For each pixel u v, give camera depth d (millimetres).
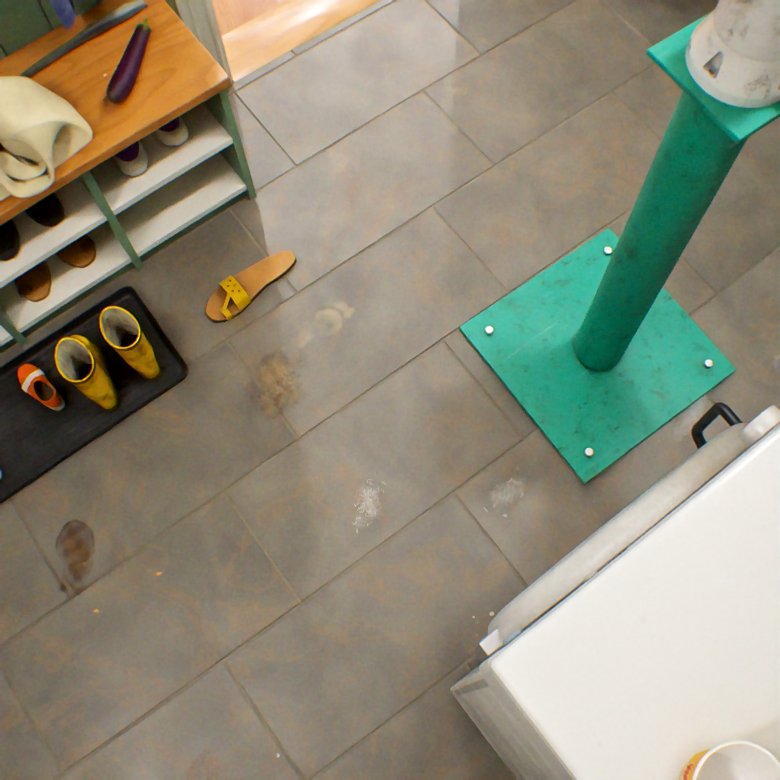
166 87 1753
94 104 1742
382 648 1817
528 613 1202
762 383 2012
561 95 2305
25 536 1908
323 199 2199
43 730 1763
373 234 2161
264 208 2192
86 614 1847
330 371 2036
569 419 1974
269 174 2228
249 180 2127
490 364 2023
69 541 1902
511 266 2126
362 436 1980
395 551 1889
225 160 2163
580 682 856
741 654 862
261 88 2325
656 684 854
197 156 1942
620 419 1972
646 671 859
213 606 1852
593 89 2311
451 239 2154
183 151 1947
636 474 1940
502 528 1903
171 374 2032
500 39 2374
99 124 1724
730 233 2152
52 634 1833
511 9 2413
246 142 2264
